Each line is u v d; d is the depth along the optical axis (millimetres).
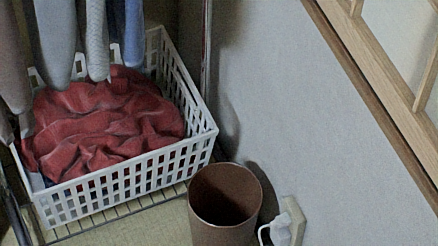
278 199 2271
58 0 1574
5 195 2379
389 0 1478
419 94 1449
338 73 1690
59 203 2349
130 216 2466
